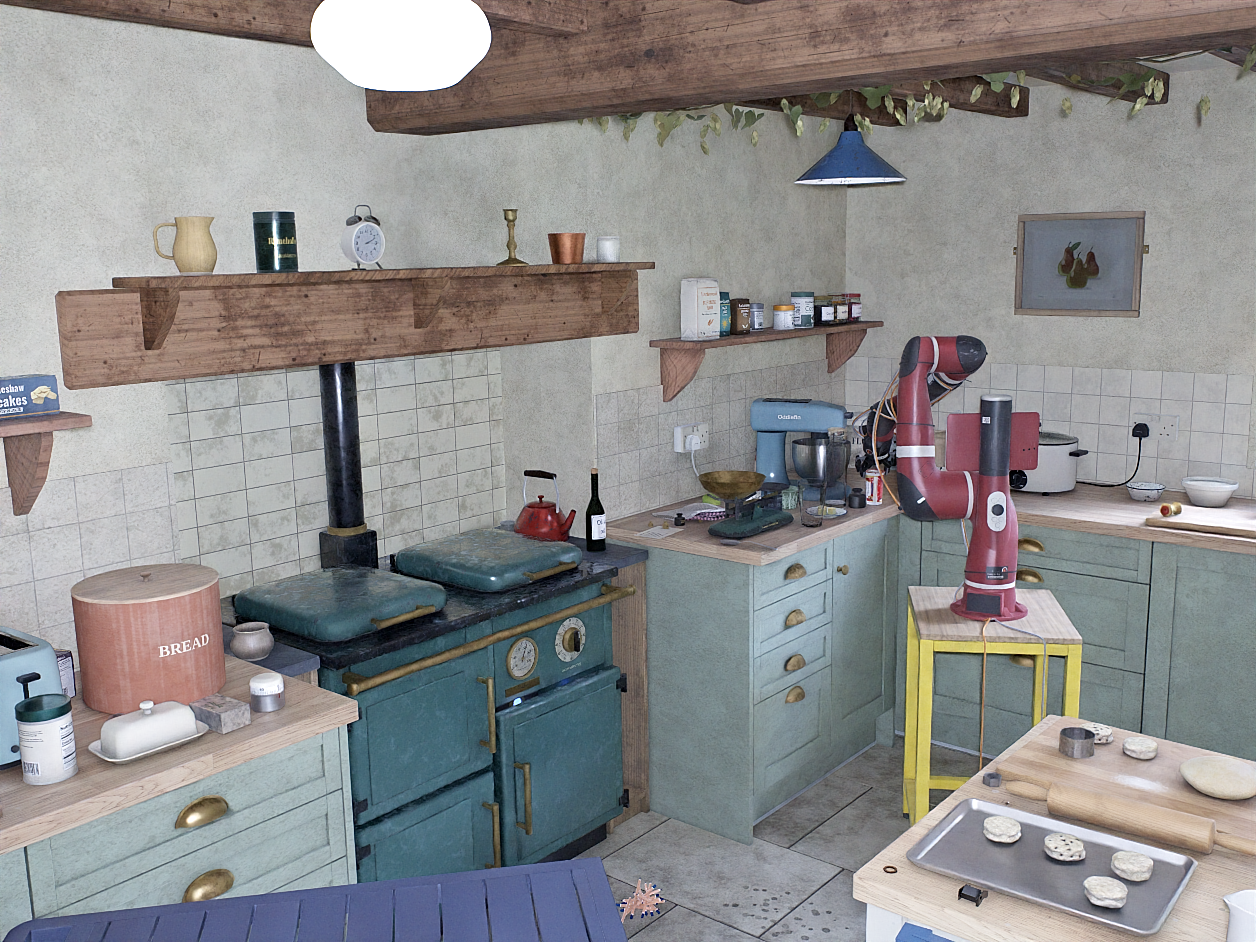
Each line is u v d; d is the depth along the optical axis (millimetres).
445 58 1269
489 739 3038
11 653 2051
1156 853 1948
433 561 3333
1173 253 4021
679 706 3675
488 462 3941
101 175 2460
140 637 2245
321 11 1254
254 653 2696
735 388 4282
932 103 2272
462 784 3048
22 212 2348
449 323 3200
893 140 4598
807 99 4000
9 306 2347
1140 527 3617
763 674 3558
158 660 2264
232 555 3239
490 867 3118
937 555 4105
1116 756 2290
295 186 2816
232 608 3122
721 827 3641
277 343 2799
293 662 2699
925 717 3223
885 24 2054
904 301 4671
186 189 2606
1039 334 4352
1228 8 1719
